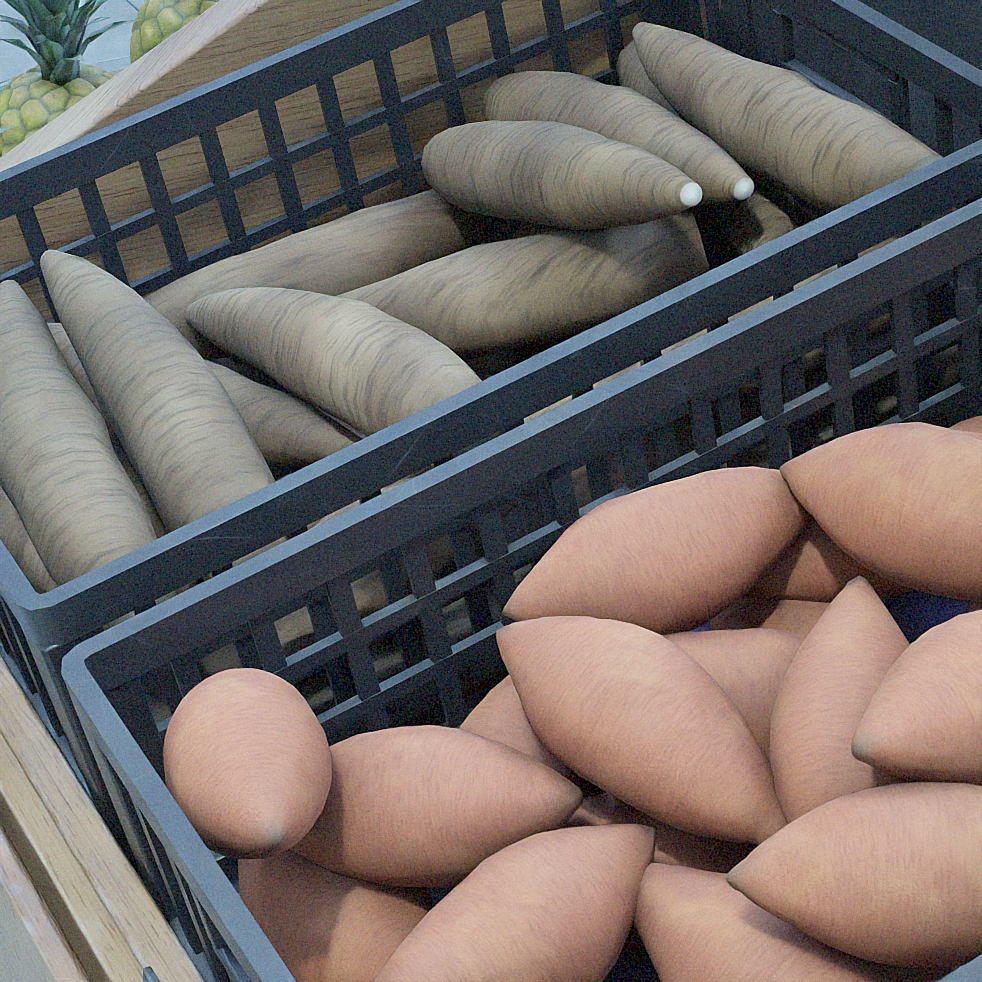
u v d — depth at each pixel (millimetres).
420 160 1430
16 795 1101
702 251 1256
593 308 1252
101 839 1065
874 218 1139
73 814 1080
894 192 1140
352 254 1336
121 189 1401
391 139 1417
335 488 1058
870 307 1109
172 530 1130
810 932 843
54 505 1107
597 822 970
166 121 1330
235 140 1422
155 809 910
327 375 1160
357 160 1472
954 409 1235
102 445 1141
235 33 1387
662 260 1250
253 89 1347
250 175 1377
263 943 849
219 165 1364
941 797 839
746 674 977
